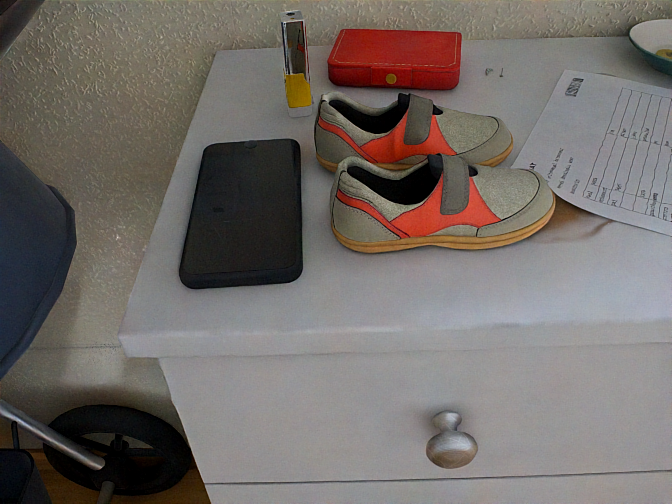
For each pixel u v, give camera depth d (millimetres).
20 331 428
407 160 453
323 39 663
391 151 449
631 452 457
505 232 388
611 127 500
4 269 431
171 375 396
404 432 438
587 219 413
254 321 357
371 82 558
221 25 653
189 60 679
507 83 566
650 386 403
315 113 538
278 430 436
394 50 573
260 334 352
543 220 395
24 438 1180
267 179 445
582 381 399
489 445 449
